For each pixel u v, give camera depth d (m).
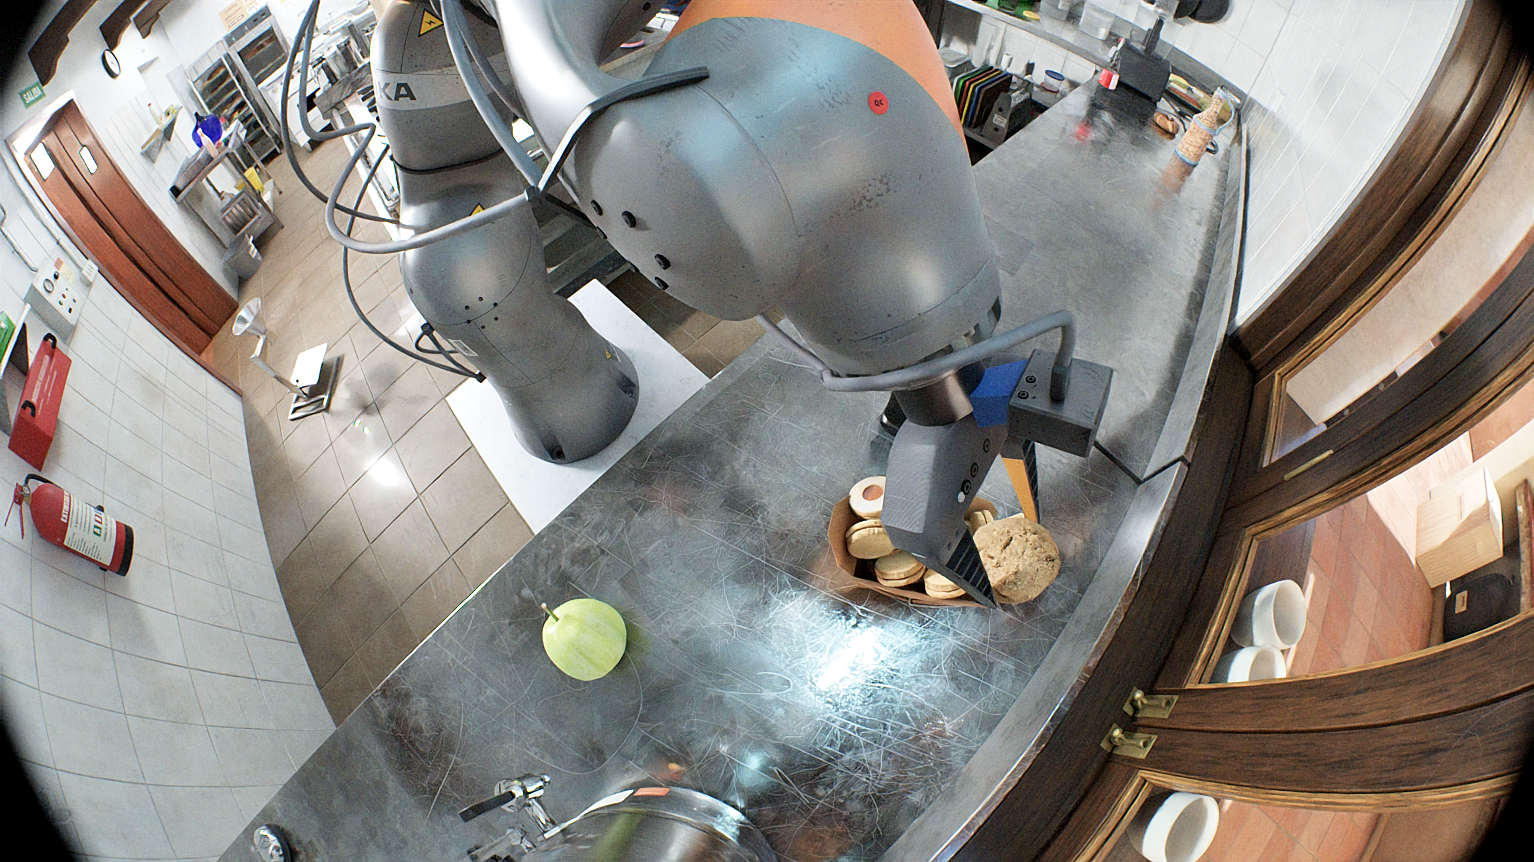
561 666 0.450
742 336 1.833
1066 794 0.376
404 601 1.347
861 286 0.179
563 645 0.443
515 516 1.507
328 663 1.202
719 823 0.372
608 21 0.167
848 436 0.654
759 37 0.125
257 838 0.269
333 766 0.404
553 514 0.706
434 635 0.520
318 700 1.104
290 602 1.291
